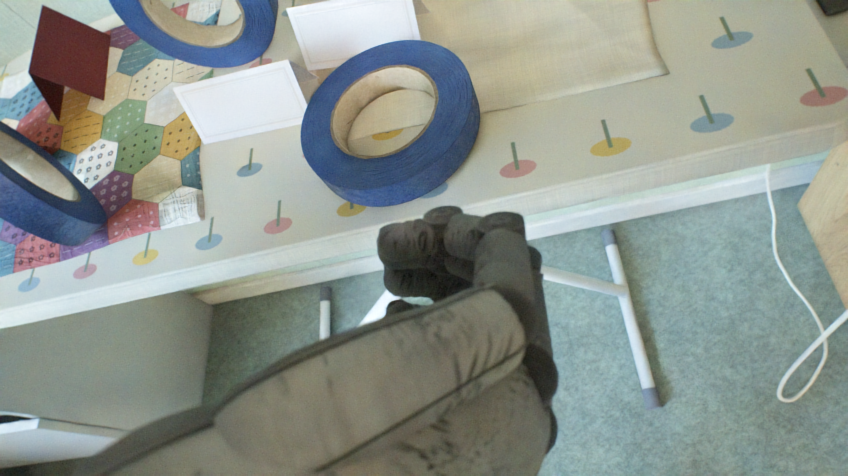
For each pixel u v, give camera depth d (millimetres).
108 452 87
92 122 514
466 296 112
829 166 967
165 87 501
